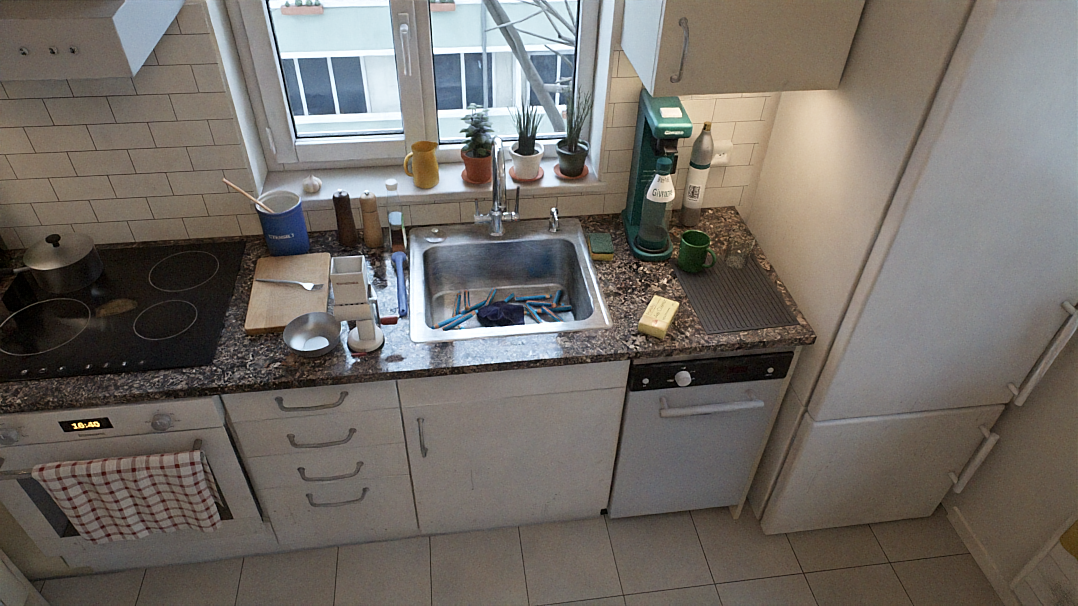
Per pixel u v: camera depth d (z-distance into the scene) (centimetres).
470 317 208.4
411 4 189.5
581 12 199.5
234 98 188.3
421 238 213.2
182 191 200.8
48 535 194.3
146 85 180.5
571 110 209.8
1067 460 199.7
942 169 147.4
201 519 186.3
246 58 195.0
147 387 166.6
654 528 243.2
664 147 185.7
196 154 194.3
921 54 144.4
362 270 162.0
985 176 150.1
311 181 207.3
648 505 231.3
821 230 187.2
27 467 175.9
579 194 219.6
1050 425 204.4
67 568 223.2
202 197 202.9
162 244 208.7
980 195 153.4
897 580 230.9
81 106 181.8
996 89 136.6
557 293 218.4
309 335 179.8
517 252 216.2
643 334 183.8
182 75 180.1
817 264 190.5
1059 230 163.4
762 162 222.1
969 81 134.7
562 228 218.7
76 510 177.5
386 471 203.2
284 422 184.2
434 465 204.4
